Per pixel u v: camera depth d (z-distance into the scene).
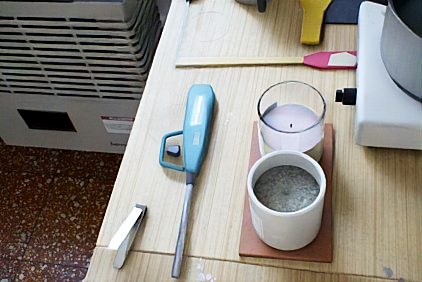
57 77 1.457
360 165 0.652
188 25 0.832
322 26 0.796
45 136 1.655
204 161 0.682
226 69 0.769
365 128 0.619
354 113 0.698
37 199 1.769
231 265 0.597
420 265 0.572
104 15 1.199
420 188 0.624
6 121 1.623
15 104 1.542
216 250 0.610
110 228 0.642
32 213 1.740
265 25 0.812
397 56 0.598
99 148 1.658
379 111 0.618
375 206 0.618
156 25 1.387
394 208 0.614
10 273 1.625
